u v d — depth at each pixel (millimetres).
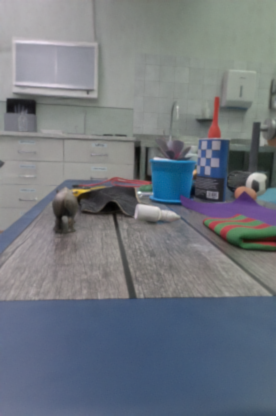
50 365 180
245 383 171
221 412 155
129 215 598
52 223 522
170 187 753
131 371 177
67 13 2901
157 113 3134
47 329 216
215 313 246
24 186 2635
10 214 2660
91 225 518
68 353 191
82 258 358
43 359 185
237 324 231
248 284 303
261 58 3170
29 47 2866
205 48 3092
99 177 2694
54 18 2896
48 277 302
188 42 3064
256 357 194
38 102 2999
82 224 523
